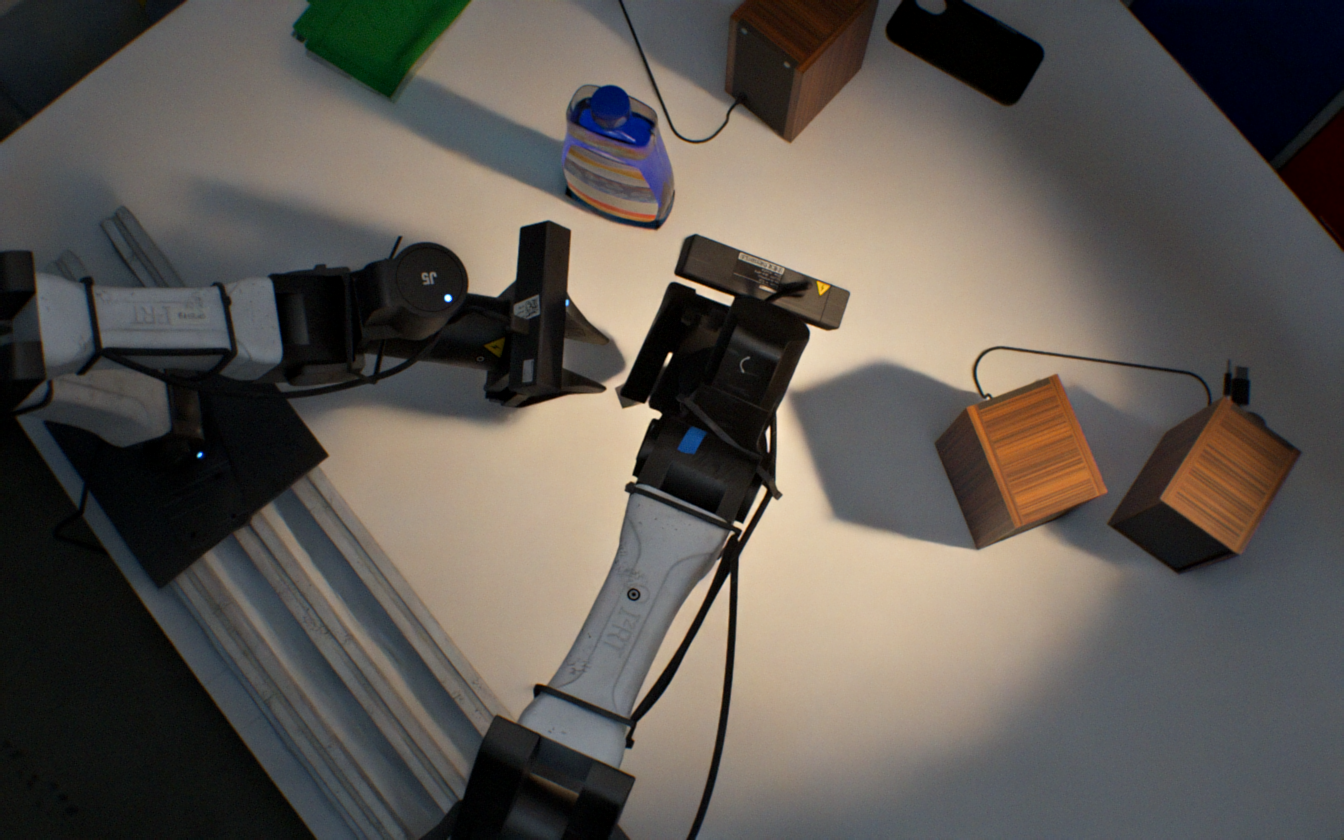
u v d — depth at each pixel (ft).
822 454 4.682
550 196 4.837
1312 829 4.458
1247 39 6.188
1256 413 4.696
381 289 3.561
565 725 3.013
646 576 3.183
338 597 4.611
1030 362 4.730
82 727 7.201
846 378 4.724
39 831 7.107
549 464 4.682
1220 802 4.477
